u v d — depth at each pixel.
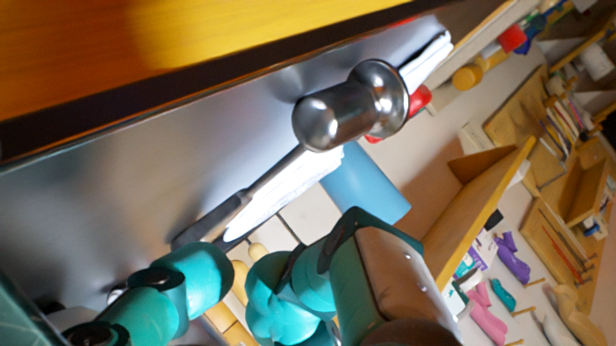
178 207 0.302
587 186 2.387
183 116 0.168
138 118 0.144
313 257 0.168
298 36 0.215
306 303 0.181
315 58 0.222
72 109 0.133
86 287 0.322
